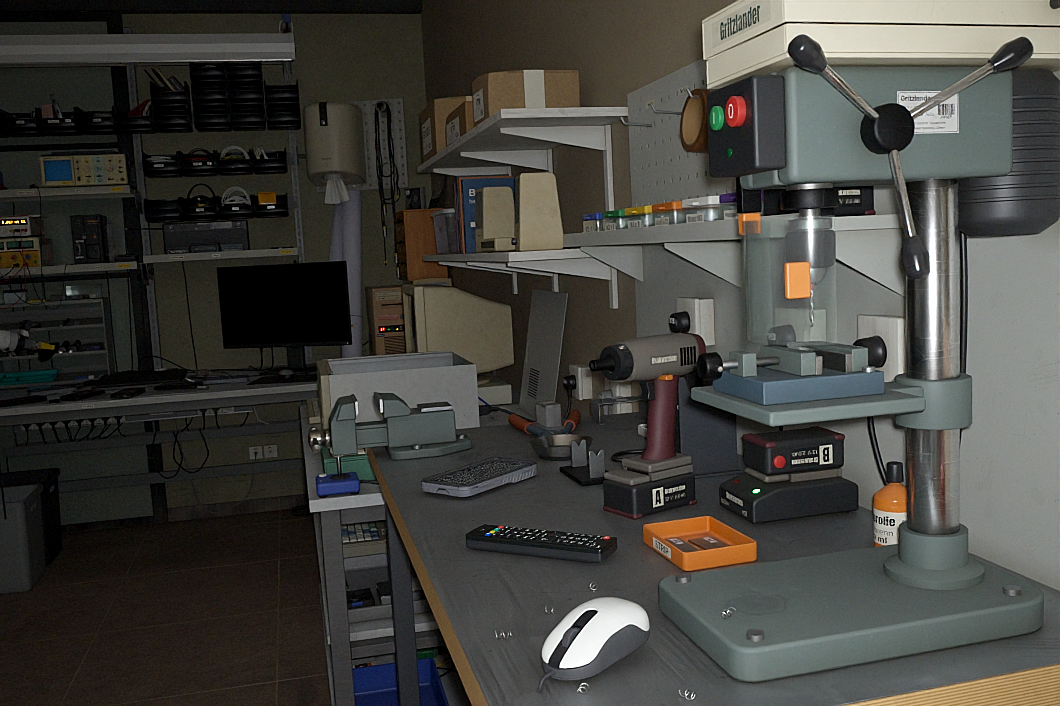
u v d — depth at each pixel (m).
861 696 0.748
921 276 0.763
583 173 2.393
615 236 1.671
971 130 0.829
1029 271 0.946
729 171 0.834
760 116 0.784
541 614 0.953
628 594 0.995
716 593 0.902
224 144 4.553
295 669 2.899
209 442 4.667
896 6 0.770
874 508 1.085
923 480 0.895
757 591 0.901
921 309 0.878
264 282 4.250
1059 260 0.908
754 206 0.894
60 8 4.269
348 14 4.632
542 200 2.062
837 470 1.246
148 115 4.279
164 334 4.570
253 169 4.306
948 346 0.875
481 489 1.424
